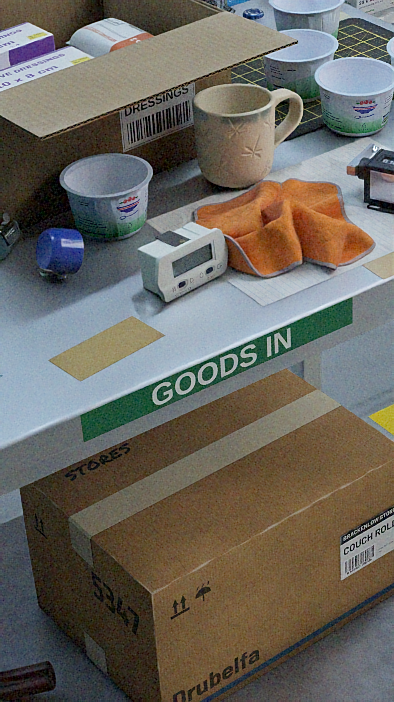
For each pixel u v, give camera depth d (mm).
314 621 1941
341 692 1895
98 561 1810
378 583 1995
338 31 1951
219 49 1537
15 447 1286
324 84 1728
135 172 1573
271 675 1926
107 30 1695
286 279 1467
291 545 1840
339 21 1978
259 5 2046
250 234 1474
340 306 1437
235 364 1391
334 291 1445
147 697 1852
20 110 1447
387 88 1672
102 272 1499
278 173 1646
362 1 3863
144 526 1813
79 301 1457
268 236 1471
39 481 1896
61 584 1943
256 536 1793
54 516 1872
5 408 1321
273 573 1842
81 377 1352
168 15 1708
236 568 1794
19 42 1660
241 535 1792
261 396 2015
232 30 1576
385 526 1944
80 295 1466
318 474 1876
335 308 1434
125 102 1445
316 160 1666
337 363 2871
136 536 1799
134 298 1456
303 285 1456
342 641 1967
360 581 1966
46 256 1470
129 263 1510
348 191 1604
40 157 1552
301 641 1943
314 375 2408
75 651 1980
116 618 1833
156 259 1422
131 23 1776
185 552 1773
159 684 1804
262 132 1580
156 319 1423
